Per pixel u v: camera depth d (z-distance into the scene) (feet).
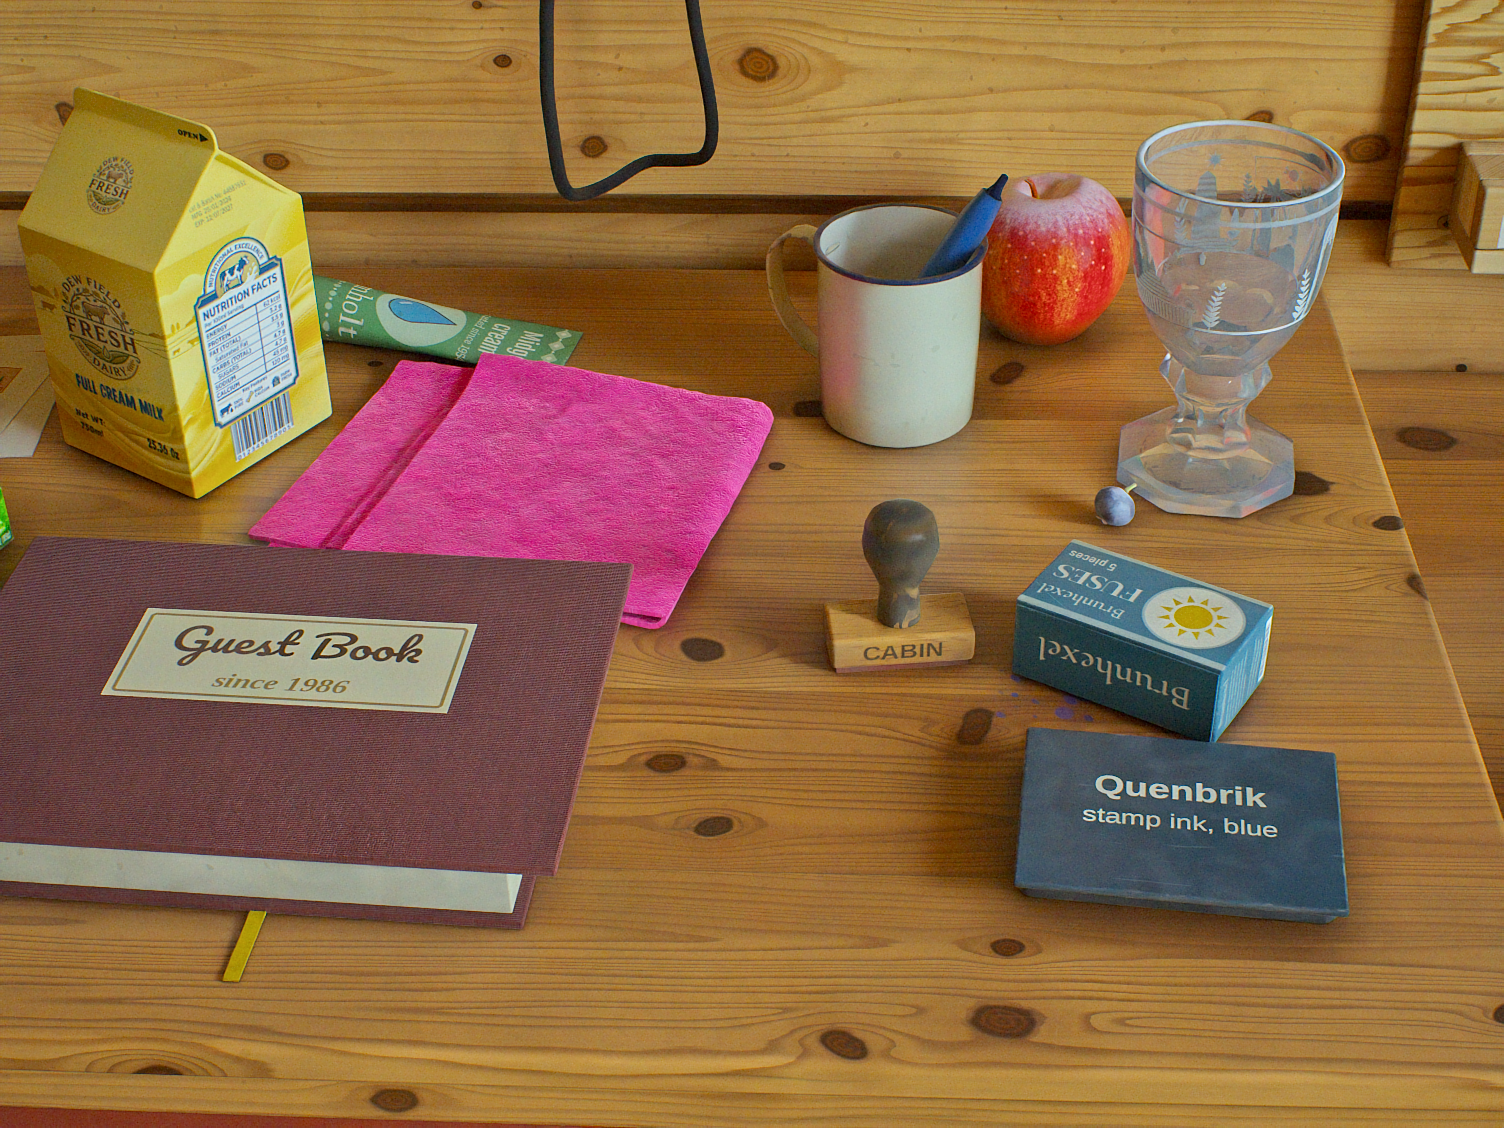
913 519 2.519
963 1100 2.132
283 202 2.892
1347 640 2.649
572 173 3.450
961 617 2.612
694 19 3.128
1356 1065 2.100
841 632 2.592
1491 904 2.275
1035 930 2.258
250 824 2.281
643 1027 2.158
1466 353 3.544
